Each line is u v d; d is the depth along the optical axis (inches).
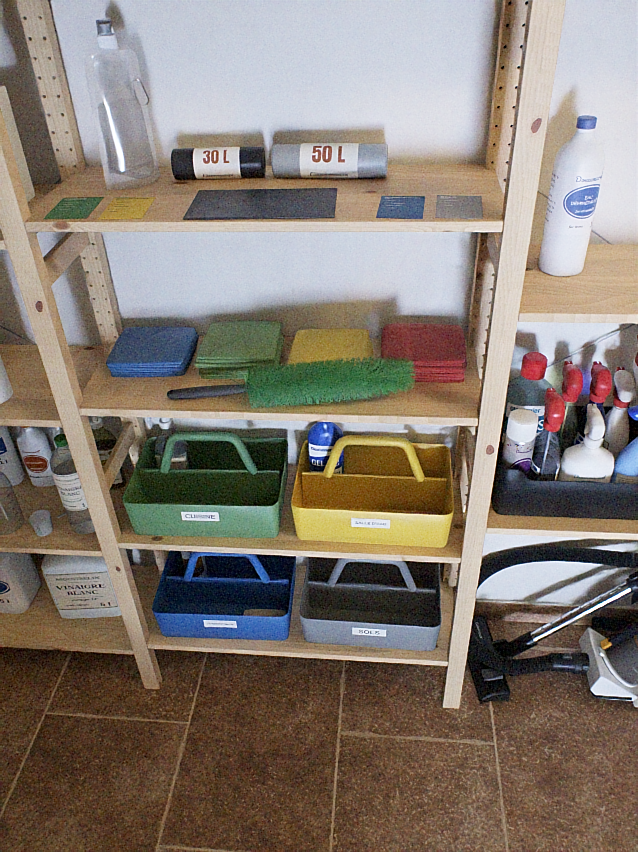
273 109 52.47
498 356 49.22
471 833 65.17
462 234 56.82
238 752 72.19
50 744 73.61
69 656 82.32
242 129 53.54
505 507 59.56
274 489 66.54
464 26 48.13
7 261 62.09
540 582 80.18
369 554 62.34
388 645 71.56
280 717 75.13
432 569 77.44
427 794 68.14
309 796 68.39
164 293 62.54
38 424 56.87
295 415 53.93
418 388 56.04
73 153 54.05
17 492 72.55
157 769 71.07
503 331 48.03
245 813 67.32
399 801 67.71
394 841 64.85
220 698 77.18
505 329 47.92
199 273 61.05
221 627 72.22
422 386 56.25
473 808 66.94
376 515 60.59
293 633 73.97
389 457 68.88
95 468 59.29
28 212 47.15
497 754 71.14
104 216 46.63
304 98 51.82
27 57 51.90
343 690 77.42
